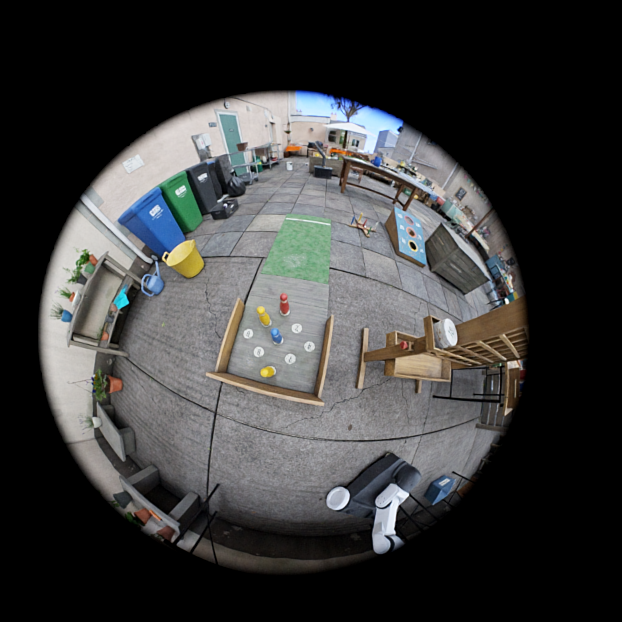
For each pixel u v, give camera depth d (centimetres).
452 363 49.0
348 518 45.6
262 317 80.3
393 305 100.1
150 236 89.6
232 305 105.6
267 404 84.9
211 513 50.2
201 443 76.2
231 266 117.1
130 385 88.9
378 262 113.6
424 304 99.3
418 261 108.8
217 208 142.4
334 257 115.3
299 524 47.8
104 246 52.6
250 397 86.4
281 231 128.1
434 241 92.9
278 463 71.9
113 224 49.9
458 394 69.1
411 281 107.1
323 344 88.4
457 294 102.2
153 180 60.2
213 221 148.0
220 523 42.7
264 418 82.1
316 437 76.9
